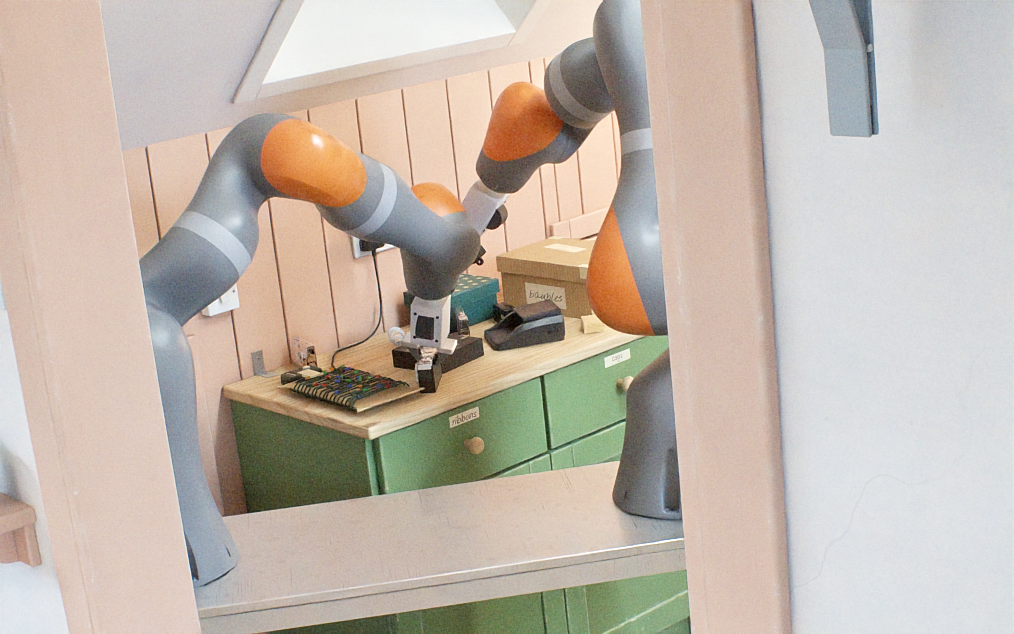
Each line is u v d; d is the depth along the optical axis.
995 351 0.988
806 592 1.147
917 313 1.023
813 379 1.096
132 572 1.966
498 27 3.688
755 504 1.141
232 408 3.452
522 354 3.440
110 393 1.917
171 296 2.736
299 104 3.458
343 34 3.463
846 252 1.050
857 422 1.078
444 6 3.650
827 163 1.043
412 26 3.569
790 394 1.113
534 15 3.692
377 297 3.681
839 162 1.036
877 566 1.096
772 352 1.107
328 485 3.267
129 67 2.995
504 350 3.479
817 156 1.047
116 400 1.924
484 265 3.875
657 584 3.720
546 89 2.985
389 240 3.024
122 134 3.167
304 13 3.449
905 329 1.032
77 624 1.986
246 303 3.455
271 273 3.487
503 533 2.796
